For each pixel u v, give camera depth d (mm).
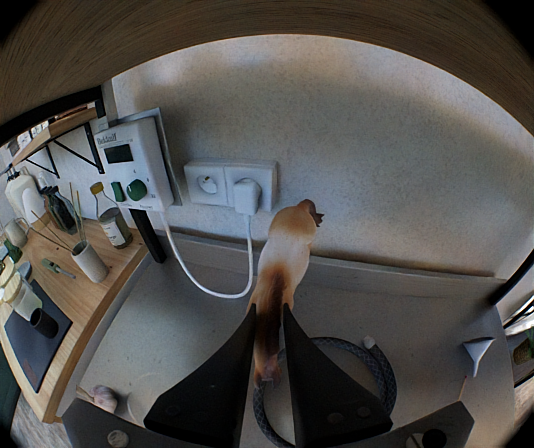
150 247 366
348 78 169
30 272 297
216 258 369
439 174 203
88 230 465
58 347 192
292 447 142
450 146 170
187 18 60
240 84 204
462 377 156
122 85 215
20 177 392
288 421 180
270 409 196
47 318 194
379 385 195
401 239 297
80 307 273
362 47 135
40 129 202
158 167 207
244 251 335
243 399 60
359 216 293
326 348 264
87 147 318
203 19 66
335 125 214
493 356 149
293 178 281
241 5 53
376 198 264
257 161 266
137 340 263
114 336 261
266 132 243
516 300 277
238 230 378
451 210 228
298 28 88
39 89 53
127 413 161
